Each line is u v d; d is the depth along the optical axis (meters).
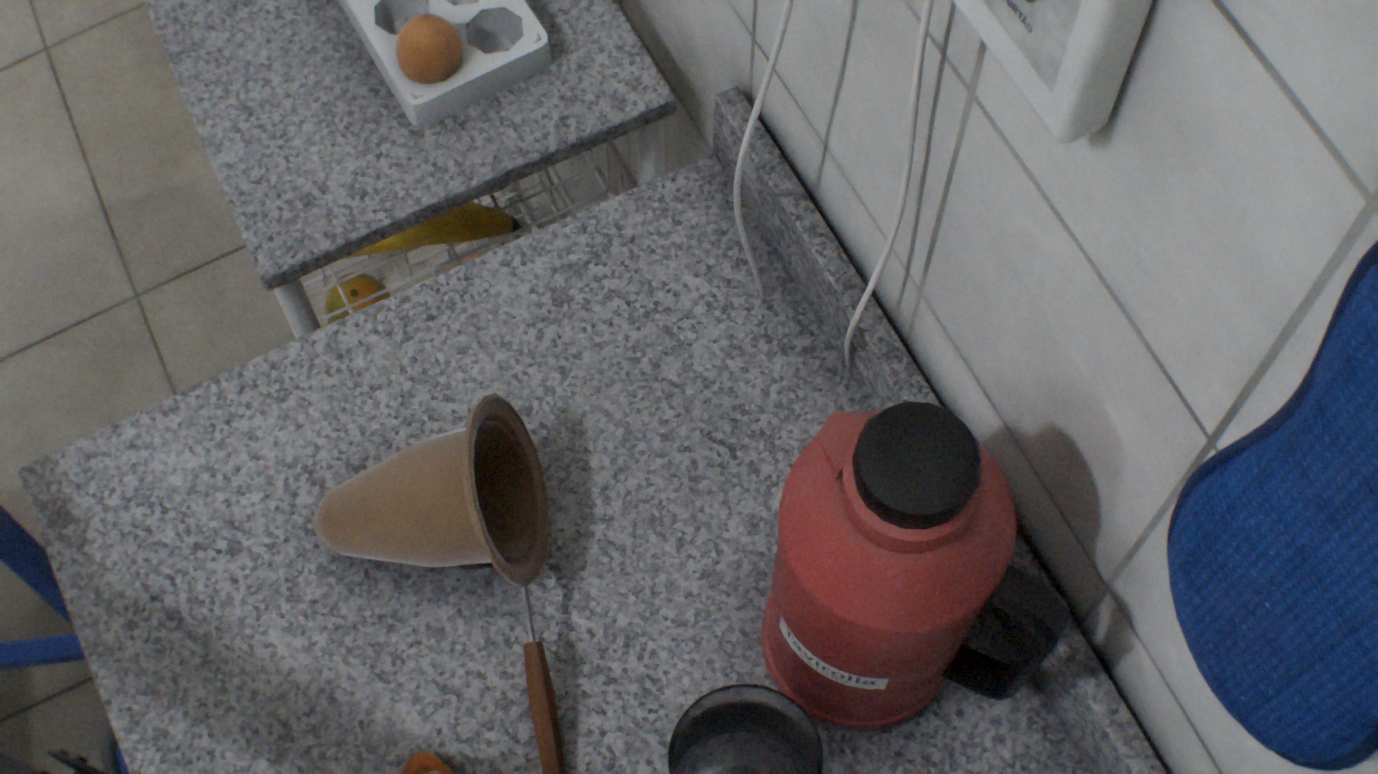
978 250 0.857
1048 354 0.831
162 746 0.977
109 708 0.986
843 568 0.782
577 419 1.070
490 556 0.945
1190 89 0.602
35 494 1.045
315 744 0.980
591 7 1.195
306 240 1.113
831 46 0.922
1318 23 0.511
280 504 1.044
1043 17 0.628
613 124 1.153
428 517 0.963
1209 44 0.576
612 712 0.990
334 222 1.119
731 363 1.087
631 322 1.099
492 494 1.033
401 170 1.136
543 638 1.009
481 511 0.952
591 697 0.994
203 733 0.981
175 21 1.192
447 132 1.149
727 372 1.084
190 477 1.051
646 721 0.988
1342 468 0.496
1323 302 0.579
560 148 1.146
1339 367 0.478
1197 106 0.603
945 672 0.936
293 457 1.058
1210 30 0.572
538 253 1.121
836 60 0.924
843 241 1.050
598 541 1.036
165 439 1.062
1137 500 0.805
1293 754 0.613
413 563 0.994
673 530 1.039
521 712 0.990
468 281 1.112
